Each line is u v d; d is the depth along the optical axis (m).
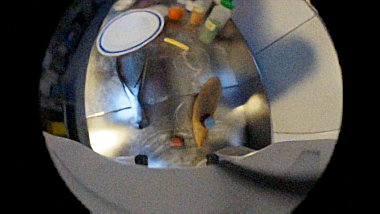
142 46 0.231
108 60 0.193
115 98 0.188
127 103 0.196
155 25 0.243
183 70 0.252
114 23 0.200
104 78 0.184
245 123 0.281
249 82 0.248
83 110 0.693
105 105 0.175
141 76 0.198
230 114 0.269
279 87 0.171
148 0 0.276
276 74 0.172
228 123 0.262
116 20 0.202
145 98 0.212
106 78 0.186
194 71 0.261
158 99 0.220
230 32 0.255
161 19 0.250
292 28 0.076
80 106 0.677
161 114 0.216
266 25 0.143
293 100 0.133
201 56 0.278
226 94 0.277
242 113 0.284
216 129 0.248
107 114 0.174
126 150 0.172
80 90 0.704
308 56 0.066
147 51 0.216
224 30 0.277
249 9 0.160
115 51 0.191
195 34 0.292
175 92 0.235
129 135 0.183
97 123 0.158
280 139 0.170
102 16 0.912
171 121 0.220
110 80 0.189
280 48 0.136
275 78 0.178
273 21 0.116
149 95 0.216
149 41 0.221
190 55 0.267
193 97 0.246
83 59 0.752
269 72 0.192
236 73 0.293
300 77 0.104
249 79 0.246
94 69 0.174
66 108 0.516
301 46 0.075
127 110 0.193
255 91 0.233
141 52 0.227
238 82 0.294
